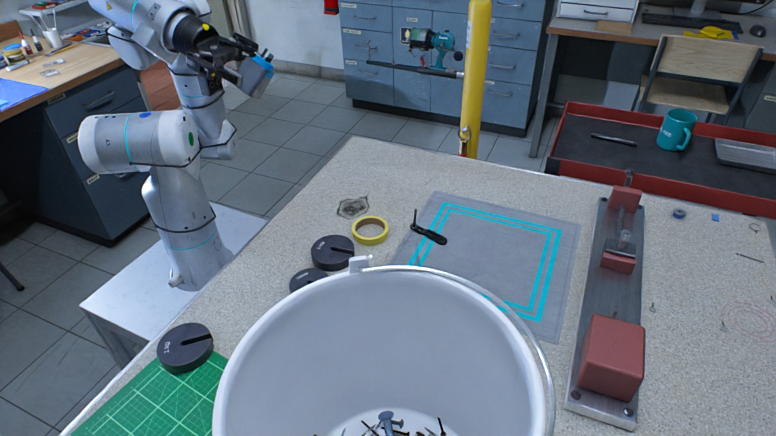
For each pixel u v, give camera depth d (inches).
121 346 48.00
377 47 113.91
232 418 18.13
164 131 36.07
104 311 43.17
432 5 102.80
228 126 51.82
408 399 27.91
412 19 106.40
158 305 43.63
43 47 81.62
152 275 46.64
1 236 91.01
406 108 124.00
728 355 31.23
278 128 122.09
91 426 28.20
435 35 52.67
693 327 33.07
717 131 53.30
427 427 27.68
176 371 30.78
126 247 87.87
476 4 47.78
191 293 44.71
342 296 22.86
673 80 98.31
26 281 81.49
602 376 27.37
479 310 21.01
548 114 121.86
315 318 22.78
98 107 76.24
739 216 42.35
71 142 73.43
